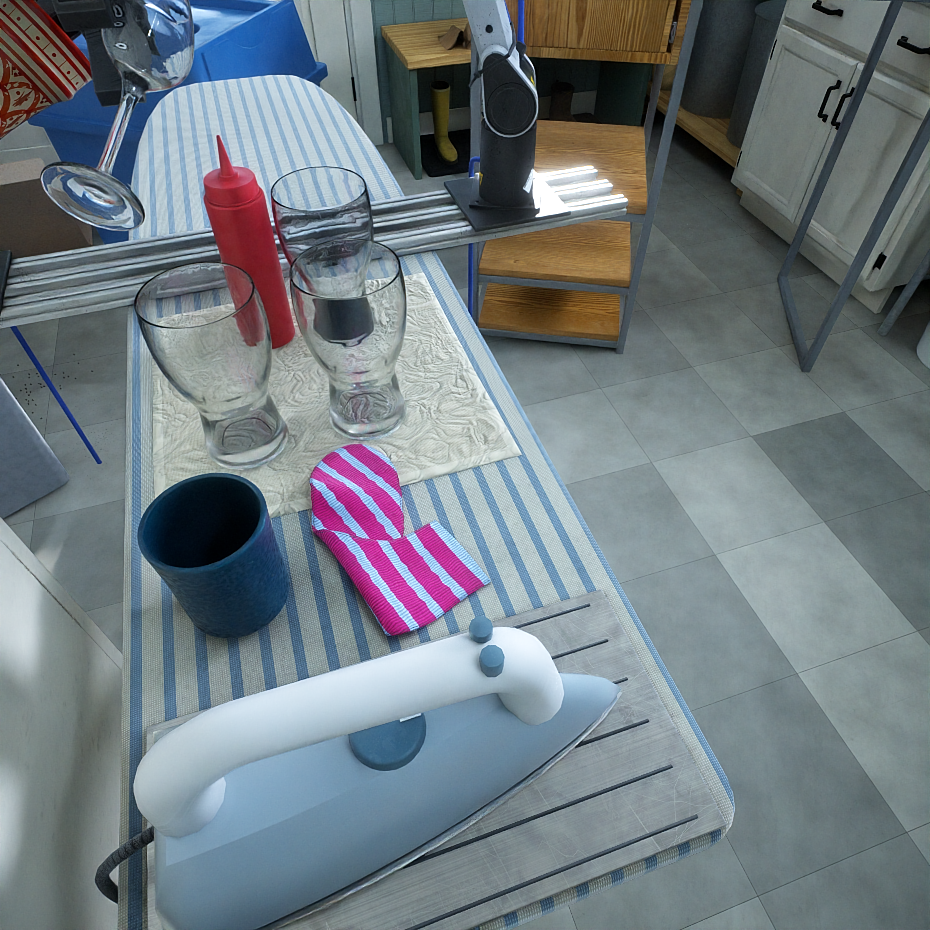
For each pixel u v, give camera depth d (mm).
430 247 817
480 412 631
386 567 508
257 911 334
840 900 1098
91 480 1694
